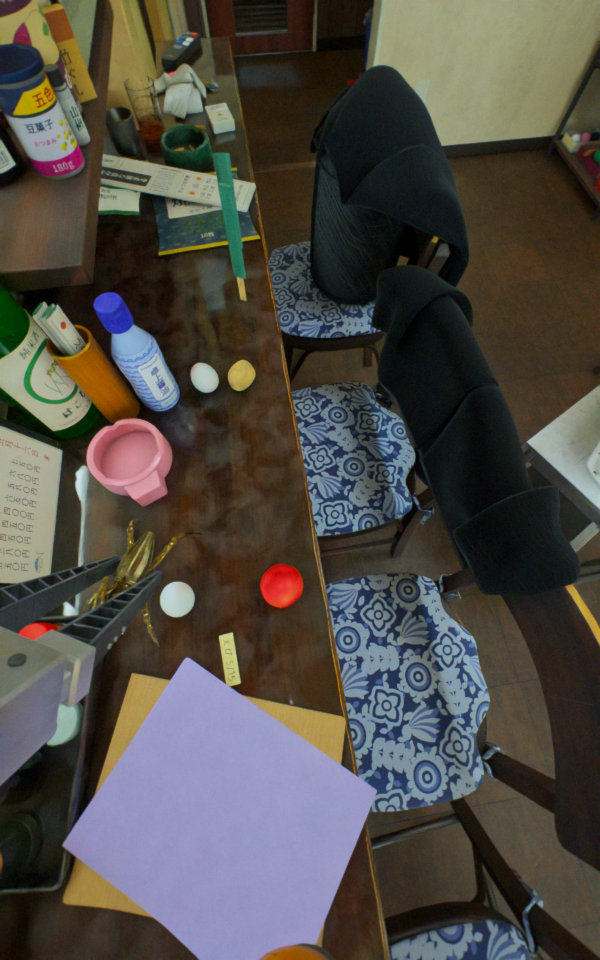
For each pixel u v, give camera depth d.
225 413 0.662
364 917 0.413
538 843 1.165
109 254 0.818
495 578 0.600
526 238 2.236
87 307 0.759
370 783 0.689
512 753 1.254
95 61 0.684
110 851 0.426
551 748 1.260
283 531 0.580
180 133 0.944
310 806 0.447
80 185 0.544
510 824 1.183
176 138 0.949
